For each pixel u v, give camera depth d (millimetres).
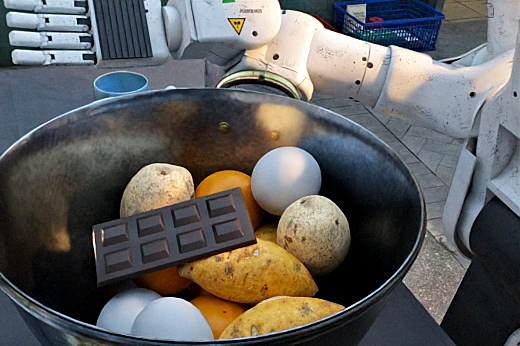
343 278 593
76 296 578
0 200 510
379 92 798
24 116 1090
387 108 803
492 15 789
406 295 761
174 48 755
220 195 561
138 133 641
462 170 798
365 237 584
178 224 544
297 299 441
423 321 727
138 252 531
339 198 620
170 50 757
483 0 4504
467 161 787
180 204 560
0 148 1000
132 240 540
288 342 380
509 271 748
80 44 709
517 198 736
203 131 661
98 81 1079
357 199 600
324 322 384
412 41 3578
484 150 767
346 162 609
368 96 805
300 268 534
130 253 529
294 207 552
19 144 543
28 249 544
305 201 554
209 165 672
